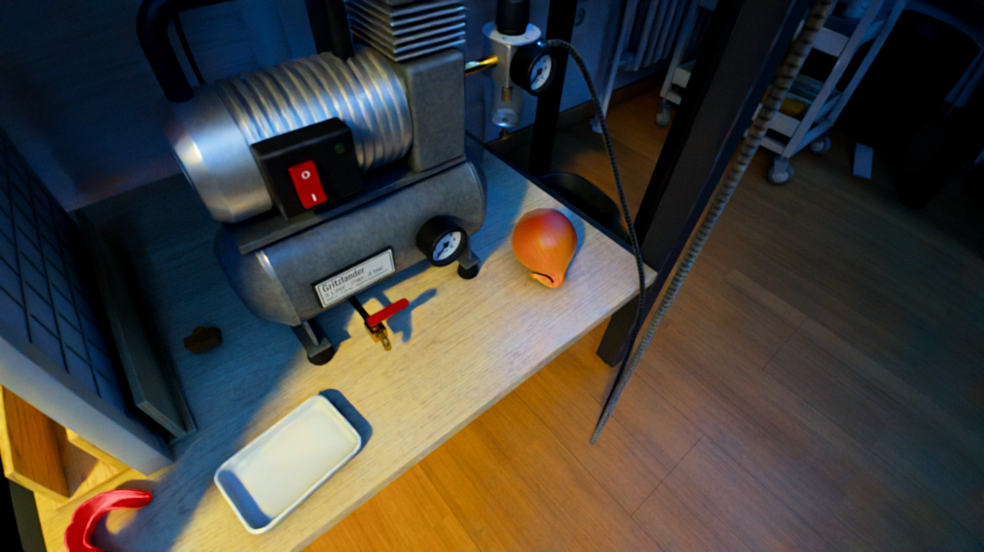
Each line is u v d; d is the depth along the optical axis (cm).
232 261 35.8
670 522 61.4
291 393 44.0
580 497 63.1
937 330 86.0
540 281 54.4
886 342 83.5
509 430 69.2
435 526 59.8
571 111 126.9
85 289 42.7
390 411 43.2
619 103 140.8
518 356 47.9
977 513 62.2
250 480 38.1
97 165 62.7
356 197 37.6
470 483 63.7
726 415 72.4
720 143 43.1
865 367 79.6
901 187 118.5
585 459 66.7
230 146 28.5
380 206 39.9
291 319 38.8
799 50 17.4
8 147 41.3
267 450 39.9
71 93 55.8
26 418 36.1
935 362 80.9
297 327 46.0
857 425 72.0
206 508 36.8
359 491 38.3
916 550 59.3
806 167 122.3
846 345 82.7
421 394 44.5
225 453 39.8
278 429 40.6
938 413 73.8
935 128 143.2
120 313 41.7
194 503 37.0
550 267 52.2
